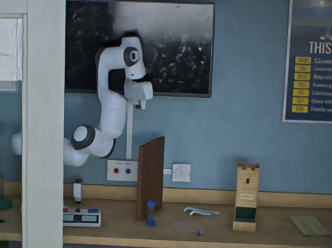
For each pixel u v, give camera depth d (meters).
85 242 3.896
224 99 4.241
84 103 4.302
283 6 4.106
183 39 4.115
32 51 2.581
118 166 4.328
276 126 4.253
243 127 4.268
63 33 2.569
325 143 4.254
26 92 2.614
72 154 3.902
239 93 4.228
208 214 4.181
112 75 4.185
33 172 2.674
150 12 4.095
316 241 3.875
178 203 4.354
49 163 2.668
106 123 3.846
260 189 4.338
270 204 4.329
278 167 4.303
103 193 4.384
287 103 4.205
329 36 4.108
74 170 4.391
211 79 4.152
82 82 4.205
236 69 4.200
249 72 4.198
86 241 3.894
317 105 4.195
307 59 4.144
